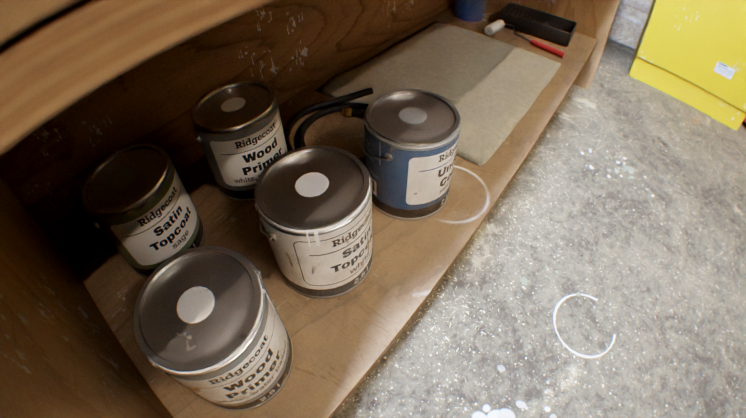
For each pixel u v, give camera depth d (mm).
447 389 657
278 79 866
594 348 688
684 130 1207
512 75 973
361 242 499
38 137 471
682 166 1064
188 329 348
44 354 222
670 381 615
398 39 1137
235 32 703
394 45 1099
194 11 81
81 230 608
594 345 693
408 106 594
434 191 608
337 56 996
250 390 397
